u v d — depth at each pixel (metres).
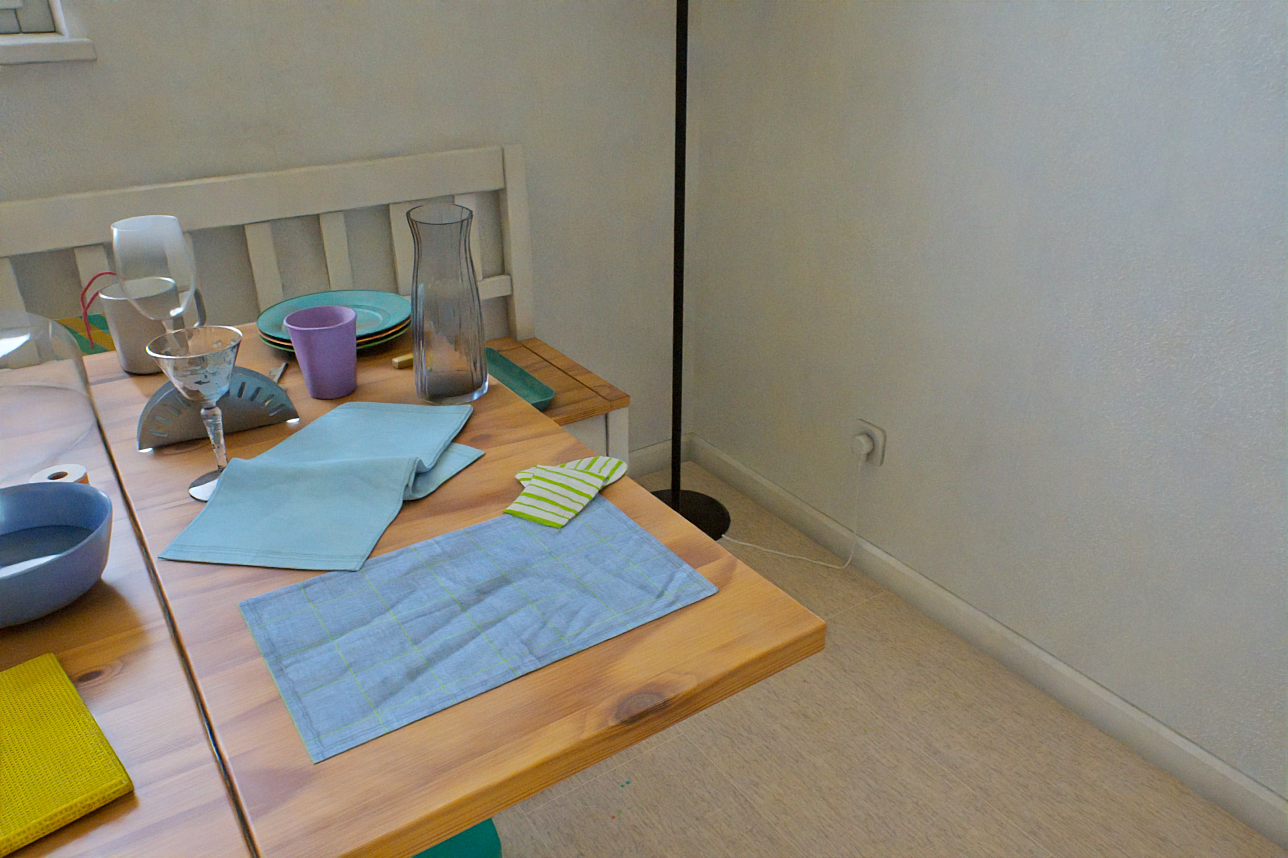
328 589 0.730
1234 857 1.391
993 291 1.594
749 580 0.742
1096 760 1.559
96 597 0.723
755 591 0.729
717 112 2.071
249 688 0.633
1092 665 1.620
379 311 1.245
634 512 0.834
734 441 2.333
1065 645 1.656
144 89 1.509
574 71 1.915
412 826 0.534
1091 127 1.382
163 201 1.537
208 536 0.792
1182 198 1.301
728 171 2.091
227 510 0.832
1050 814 1.461
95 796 0.537
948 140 1.593
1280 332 1.241
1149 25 1.279
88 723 0.588
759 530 2.189
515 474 0.895
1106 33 1.330
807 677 1.741
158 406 0.925
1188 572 1.432
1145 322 1.389
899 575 1.942
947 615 1.857
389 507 0.834
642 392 2.333
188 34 1.515
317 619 0.697
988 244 1.579
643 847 1.409
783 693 1.704
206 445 0.950
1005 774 1.533
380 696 0.624
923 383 1.775
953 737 1.606
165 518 0.825
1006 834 1.428
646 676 0.643
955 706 1.673
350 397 1.053
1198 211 1.288
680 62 1.772
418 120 1.774
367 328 1.197
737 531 2.185
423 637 0.678
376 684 0.635
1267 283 1.239
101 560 0.709
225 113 1.587
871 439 1.915
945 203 1.630
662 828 1.440
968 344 1.666
